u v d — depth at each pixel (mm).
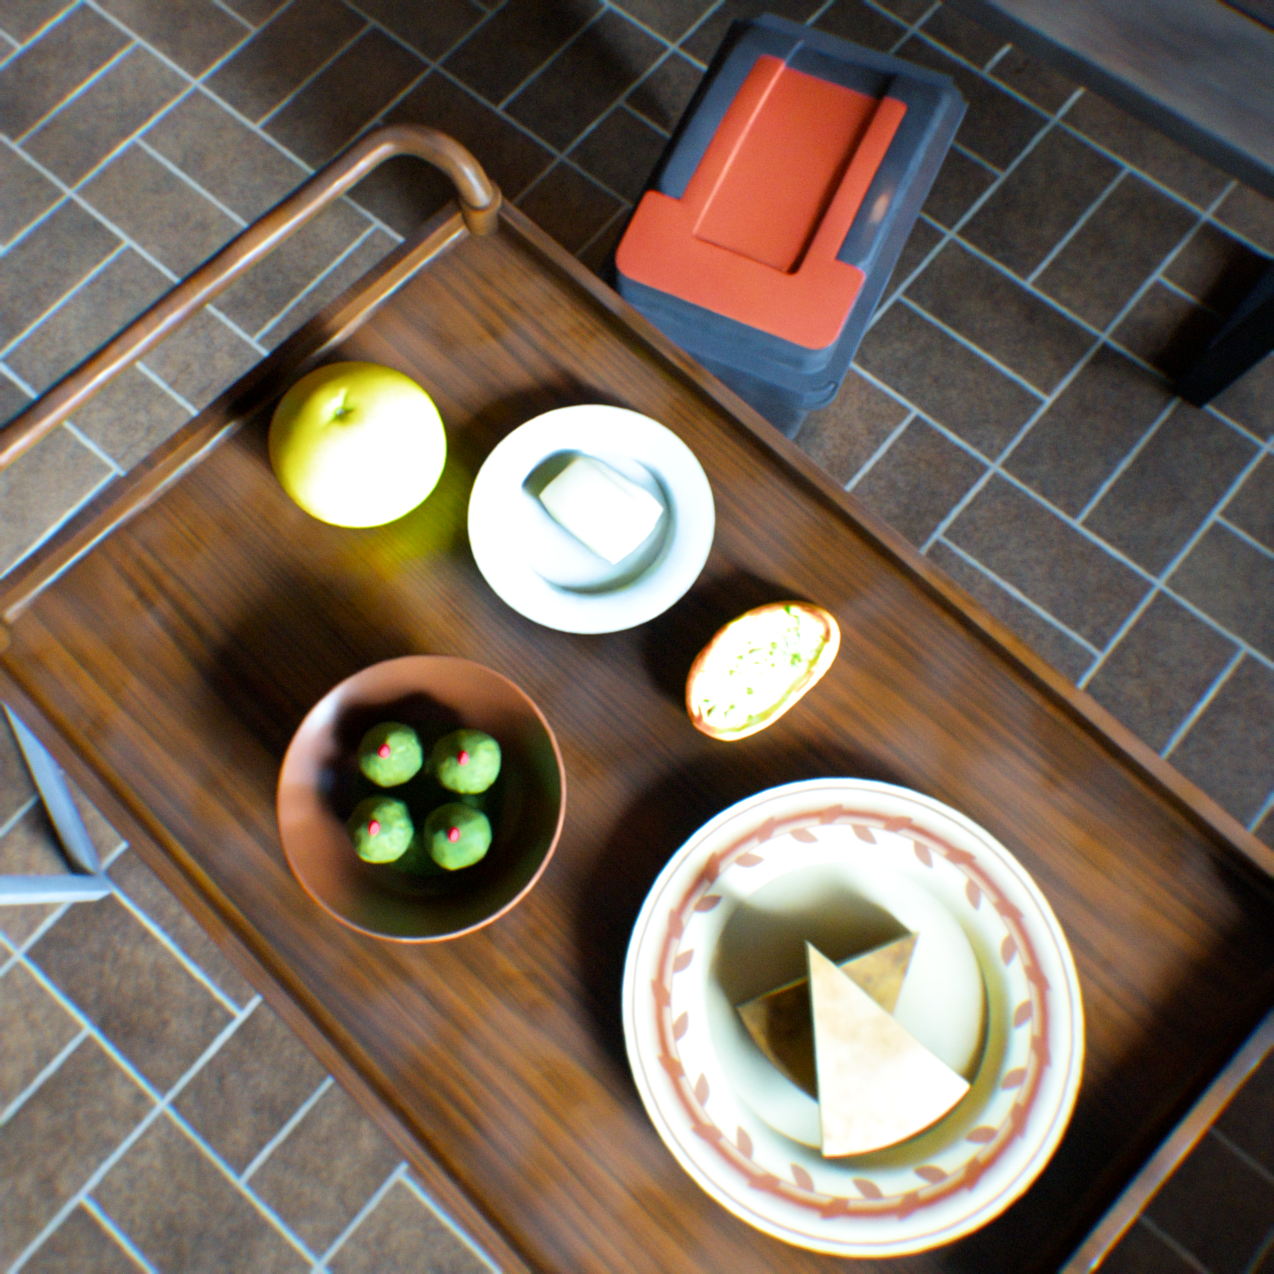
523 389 783
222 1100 1368
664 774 706
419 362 791
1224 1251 1295
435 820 655
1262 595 1510
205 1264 1318
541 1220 638
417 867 677
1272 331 1382
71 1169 1350
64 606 748
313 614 742
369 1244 1320
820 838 676
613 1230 636
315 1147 1350
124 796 707
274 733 720
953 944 666
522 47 1791
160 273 1693
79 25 1826
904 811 677
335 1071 642
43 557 734
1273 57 1221
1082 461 1570
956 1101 642
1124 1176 626
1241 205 1678
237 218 1716
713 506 756
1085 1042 657
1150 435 1579
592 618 720
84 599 749
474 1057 663
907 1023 655
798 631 711
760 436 745
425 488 713
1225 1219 1304
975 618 707
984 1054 648
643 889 687
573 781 707
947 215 1686
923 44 1773
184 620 743
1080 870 684
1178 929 673
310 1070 1374
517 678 726
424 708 703
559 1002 670
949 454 1578
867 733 710
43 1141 1360
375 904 658
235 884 694
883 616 731
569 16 1806
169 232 1712
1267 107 1203
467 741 666
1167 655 1491
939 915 671
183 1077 1376
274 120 1764
